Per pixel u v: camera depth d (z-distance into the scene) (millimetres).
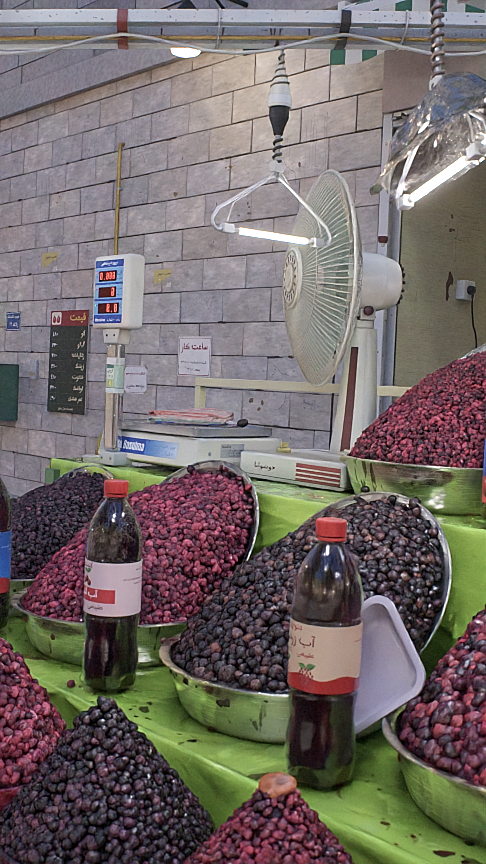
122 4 5241
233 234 4623
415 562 1432
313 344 1989
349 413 2084
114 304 2154
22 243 6040
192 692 1343
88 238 5509
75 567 1670
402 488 1621
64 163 5692
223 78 4667
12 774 1265
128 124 5230
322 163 4202
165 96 4995
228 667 1308
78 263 5587
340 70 4122
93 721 1125
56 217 5759
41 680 1530
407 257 4053
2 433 6236
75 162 5606
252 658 1312
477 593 1464
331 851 911
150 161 5089
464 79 1162
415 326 4124
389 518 1501
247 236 4552
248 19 1708
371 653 1258
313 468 1921
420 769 1066
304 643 1143
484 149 1128
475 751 1030
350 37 1752
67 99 5668
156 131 5051
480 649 1149
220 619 1380
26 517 2009
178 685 1383
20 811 1117
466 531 1475
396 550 1426
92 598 1463
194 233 4835
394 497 1569
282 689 1275
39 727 1322
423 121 1212
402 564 1410
